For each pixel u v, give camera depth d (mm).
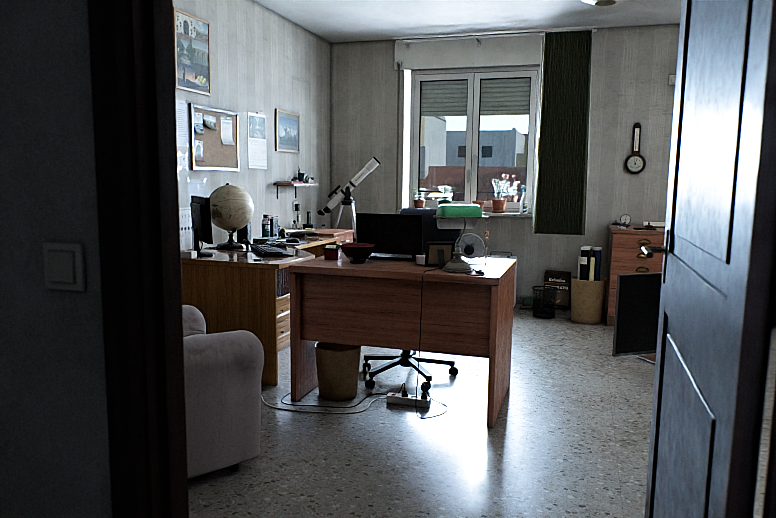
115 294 1023
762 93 825
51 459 1127
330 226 6641
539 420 3136
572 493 2403
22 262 1091
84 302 1060
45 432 1124
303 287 3306
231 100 4686
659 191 5629
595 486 2461
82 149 1022
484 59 5926
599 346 4576
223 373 2359
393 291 3156
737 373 874
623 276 4020
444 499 2344
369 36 6072
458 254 3077
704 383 1144
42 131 1042
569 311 5807
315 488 2413
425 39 5856
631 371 3977
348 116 6431
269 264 3502
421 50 6096
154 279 1043
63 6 999
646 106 5575
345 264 3296
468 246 3313
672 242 1641
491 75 5987
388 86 6264
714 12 1214
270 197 5345
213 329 3678
